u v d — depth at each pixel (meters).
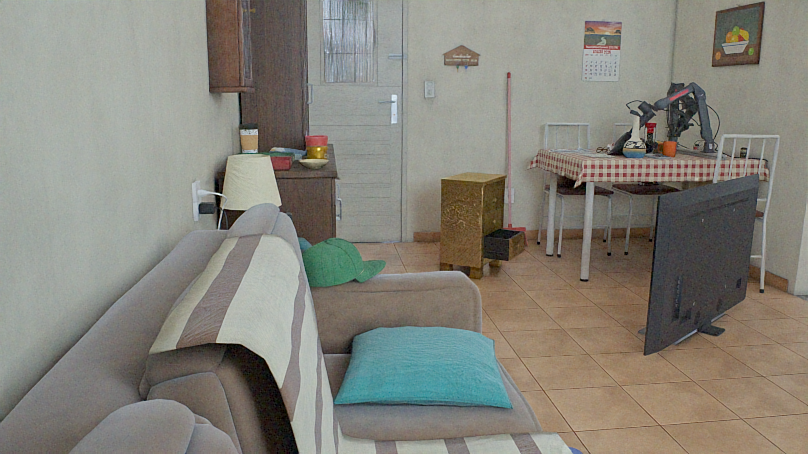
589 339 3.009
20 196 0.850
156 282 1.133
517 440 1.270
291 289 0.980
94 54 1.137
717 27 4.327
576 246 4.892
